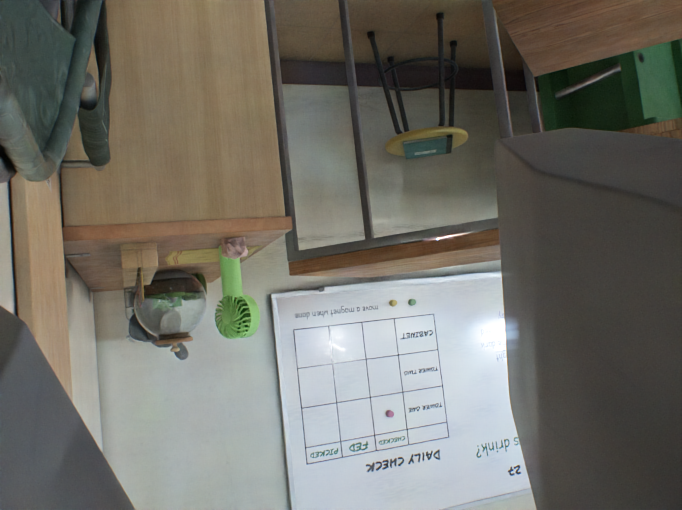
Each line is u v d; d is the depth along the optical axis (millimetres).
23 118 378
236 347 2368
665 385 63
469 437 2636
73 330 1314
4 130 369
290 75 2585
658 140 75
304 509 2361
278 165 1192
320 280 2517
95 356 2124
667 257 56
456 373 2655
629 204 59
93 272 1552
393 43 2534
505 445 2690
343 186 2606
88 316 1886
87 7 600
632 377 68
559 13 1373
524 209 81
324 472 2405
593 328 72
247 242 1302
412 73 2788
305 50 2511
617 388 72
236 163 1164
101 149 906
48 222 822
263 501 2327
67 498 57
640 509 76
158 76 1136
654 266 58
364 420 2488
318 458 2405
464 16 2362
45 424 59
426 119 2786
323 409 2437
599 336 71
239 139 1172
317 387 2440
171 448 2242
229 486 2293
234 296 1283
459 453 2611
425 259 1456
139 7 1140
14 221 640
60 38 562
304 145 2570
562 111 2320
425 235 1355
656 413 66
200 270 1796
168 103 1135
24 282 636
